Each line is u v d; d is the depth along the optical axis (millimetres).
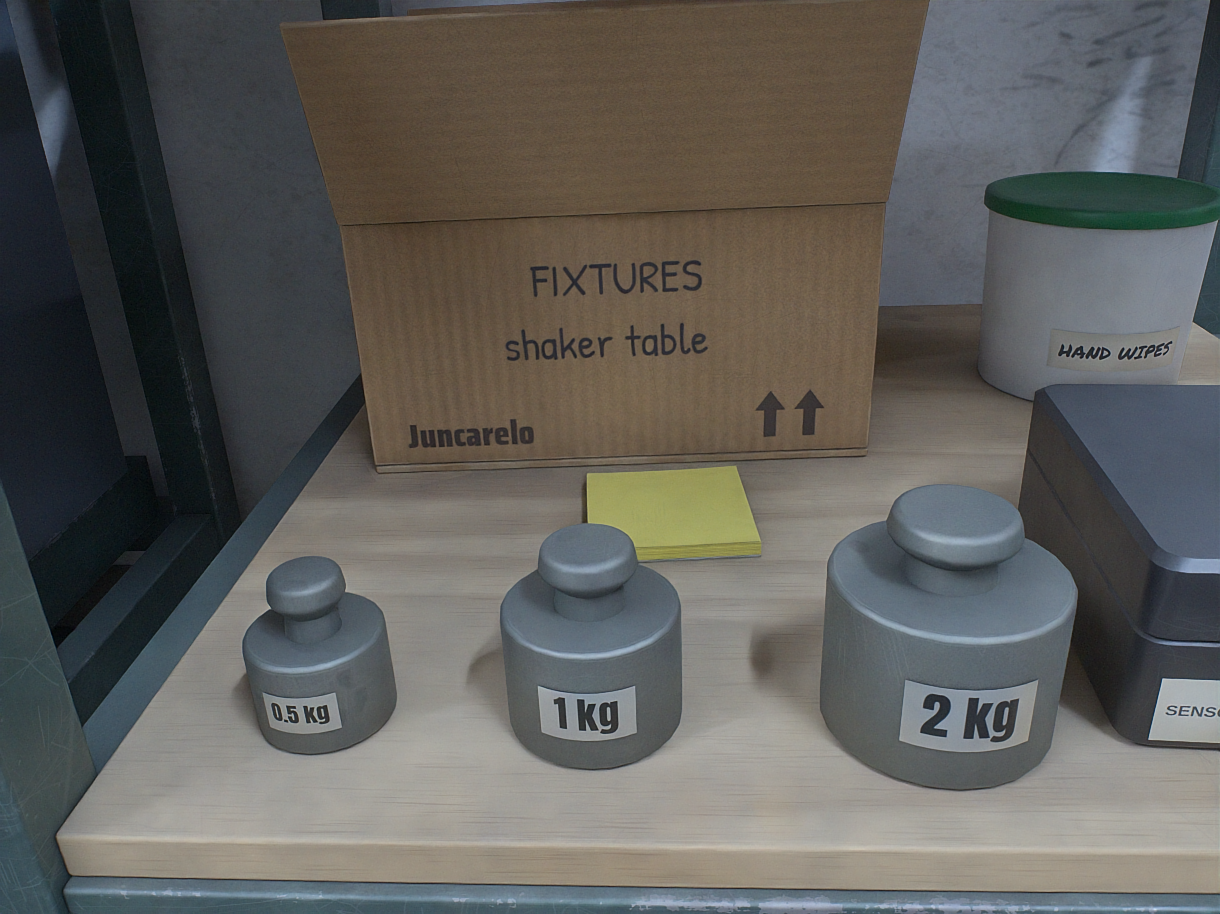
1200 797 305
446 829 307
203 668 387
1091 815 300
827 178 462
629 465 534
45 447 698
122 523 795
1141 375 564
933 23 725
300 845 306
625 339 505
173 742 348
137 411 894
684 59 417
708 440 527
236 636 405
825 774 321
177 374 800
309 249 823
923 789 313
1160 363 563
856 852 294
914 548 303
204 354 830
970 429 557
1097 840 291
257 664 328
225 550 507
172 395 808
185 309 799
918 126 755
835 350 506
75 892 314
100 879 317
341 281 833
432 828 307
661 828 303
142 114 736
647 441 528
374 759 336
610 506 477
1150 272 536
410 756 337
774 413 520
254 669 330
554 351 507
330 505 507
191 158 797
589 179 461
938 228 786
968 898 297
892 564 326
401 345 507
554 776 325
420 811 314
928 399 599
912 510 312
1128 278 537
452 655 387
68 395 725
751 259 487
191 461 832
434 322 502
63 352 720
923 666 295
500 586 431
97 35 695
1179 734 319
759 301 496
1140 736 322
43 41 766
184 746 346
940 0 718
